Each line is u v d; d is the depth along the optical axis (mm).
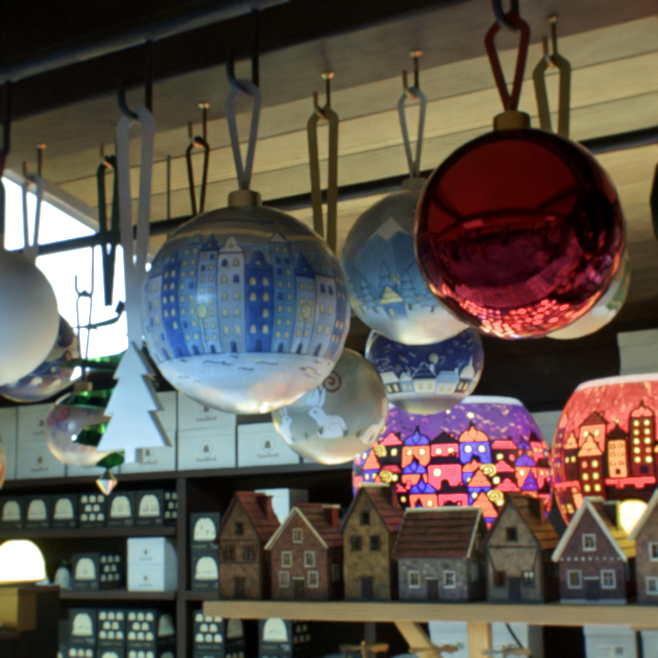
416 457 1616
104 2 762
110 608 3420
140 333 521
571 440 1538
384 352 754
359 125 1461
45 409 3615
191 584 3274
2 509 3655
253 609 1594
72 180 1665
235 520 1648
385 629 2987
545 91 639
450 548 1474
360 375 657
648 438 1456
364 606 1510
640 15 650
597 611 1357
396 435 1647
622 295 601
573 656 2915
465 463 1599
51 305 564
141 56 739
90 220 1388
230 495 3486
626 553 1377
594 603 1382
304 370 467
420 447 1618
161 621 3322
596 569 1388
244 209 477
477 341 763
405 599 1502
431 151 1571
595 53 1254
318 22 673
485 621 1424
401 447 1633
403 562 1512
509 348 3113
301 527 1595
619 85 1349
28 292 551
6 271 549
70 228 1393
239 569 1634
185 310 455
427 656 1755
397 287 624
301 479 3383
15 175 1318
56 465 3554
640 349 2705
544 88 639
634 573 1420
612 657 2636
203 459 3283
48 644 2250
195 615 3235
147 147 534
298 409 651
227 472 3216
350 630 3237
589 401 1538
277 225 469
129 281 528
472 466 1599
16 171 1319
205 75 720
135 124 804
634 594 1412
